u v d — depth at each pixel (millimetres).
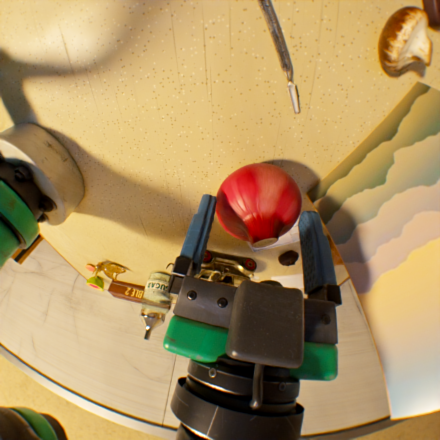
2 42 104
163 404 323
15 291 572
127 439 253
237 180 131
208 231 118
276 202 119
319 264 88
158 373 383
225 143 157
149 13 94
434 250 59
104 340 453
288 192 119
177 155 174
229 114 139
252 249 251
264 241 118
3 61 118
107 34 106
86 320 499
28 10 87
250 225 124
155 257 324
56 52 116
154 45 110
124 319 503
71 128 168
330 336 57
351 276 106
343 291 475
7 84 136
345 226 123
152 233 272
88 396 329
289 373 50
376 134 110
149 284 339
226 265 263
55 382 346
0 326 453
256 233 119
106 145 178
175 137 161
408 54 56
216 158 169
